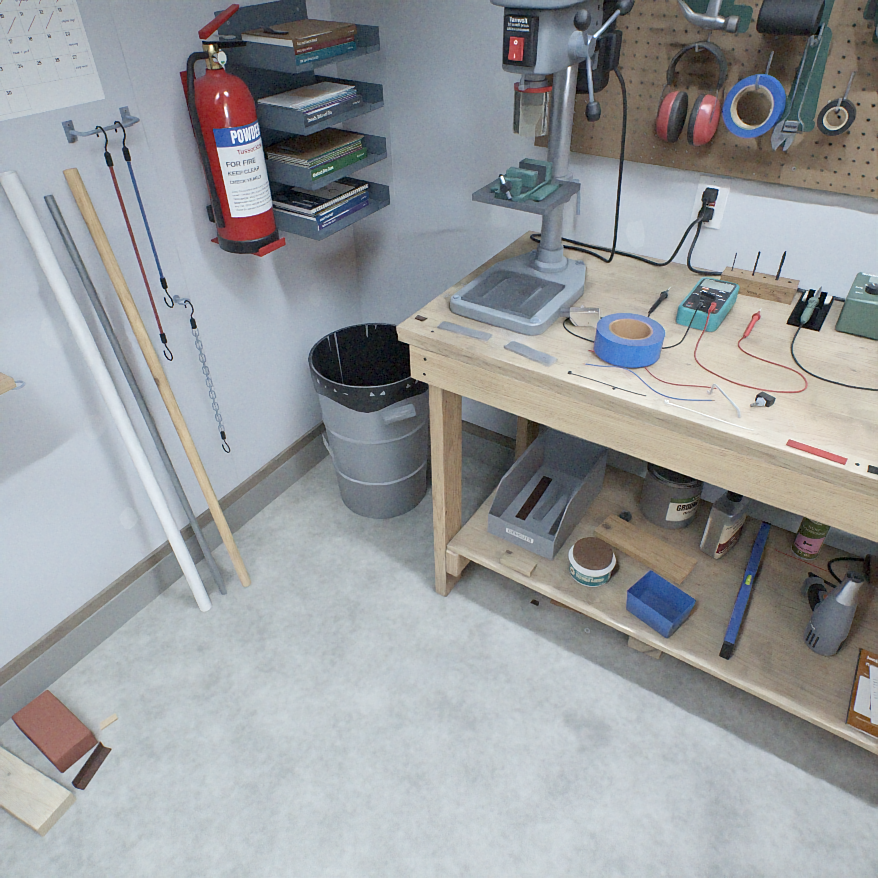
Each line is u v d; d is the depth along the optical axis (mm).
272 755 1701
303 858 1524
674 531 1957
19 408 1554
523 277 1609
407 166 2055
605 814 1584
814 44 1328
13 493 1609
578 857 1517
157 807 1614
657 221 1735
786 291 1548
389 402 1997
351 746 1715
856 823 1569
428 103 1910
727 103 1448
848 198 1491
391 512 2304
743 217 1623
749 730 1734
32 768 1654
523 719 1762
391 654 1914
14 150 1378
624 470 2212
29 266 1471
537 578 1832
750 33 1413
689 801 1605
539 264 1647
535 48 1233
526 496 2071
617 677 1850
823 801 1605
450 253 2136
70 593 1835
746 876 1488
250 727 1758
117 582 1938
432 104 1905
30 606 1747
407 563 2168
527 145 1817
